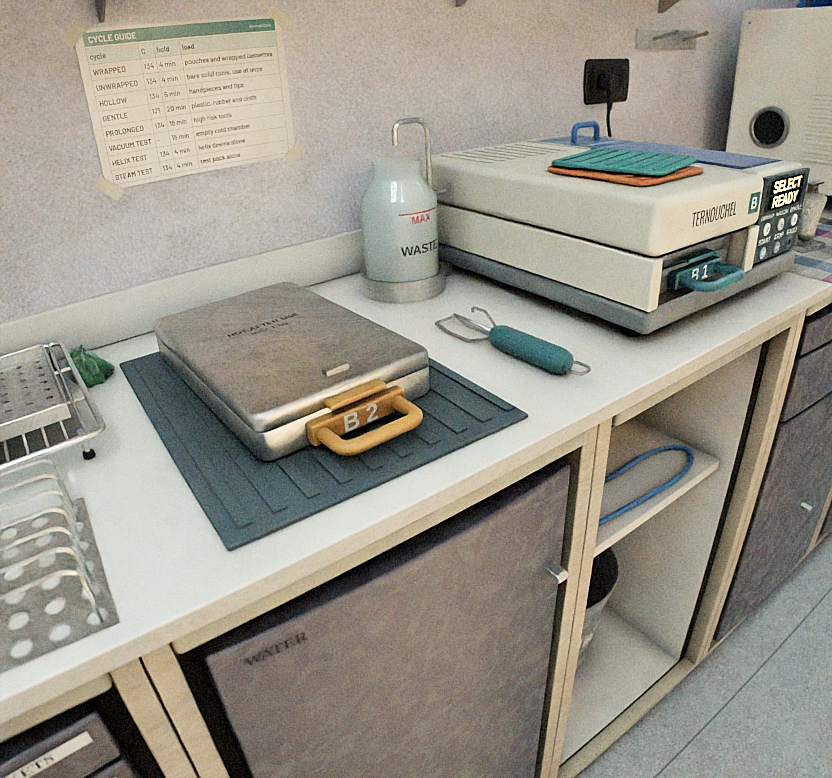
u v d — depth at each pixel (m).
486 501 0.585
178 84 0.745
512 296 0.872
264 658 0.469
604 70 1.154
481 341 0.747
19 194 0.687
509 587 0.635
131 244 0.790
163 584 0.424
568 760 1.073
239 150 0.825
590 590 1.277
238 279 0.882
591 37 1.115
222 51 0.760
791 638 1.358
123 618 0.397
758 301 0.819
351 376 0.564
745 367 0.915
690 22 1.261
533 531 0.624
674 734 1.184
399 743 0.626
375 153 0.951
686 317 0.781
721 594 1.139
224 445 0.566
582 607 0.780
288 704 0.505
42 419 0.554
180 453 0.561
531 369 0.678
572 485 0.665
